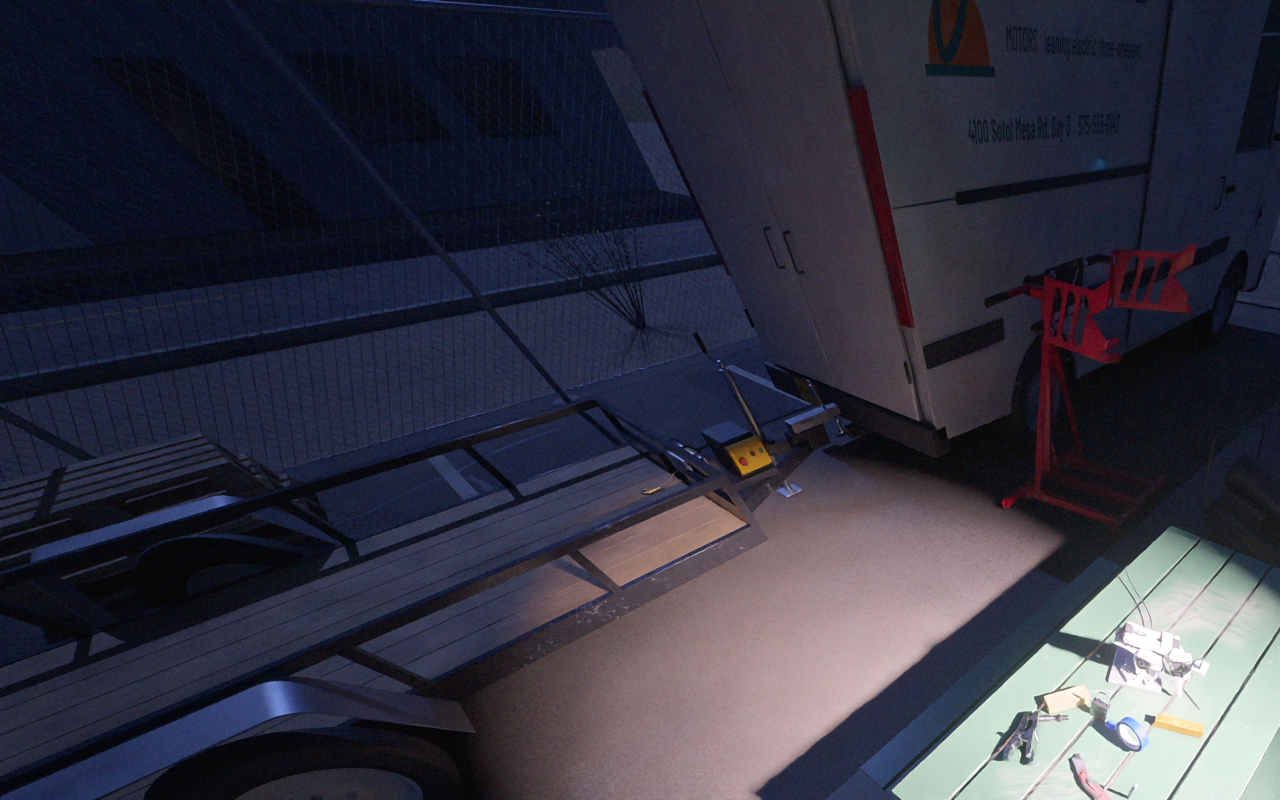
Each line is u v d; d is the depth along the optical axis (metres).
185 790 1.208
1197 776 1.034
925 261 2.013
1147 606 1.377
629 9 1.895
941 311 2.198
